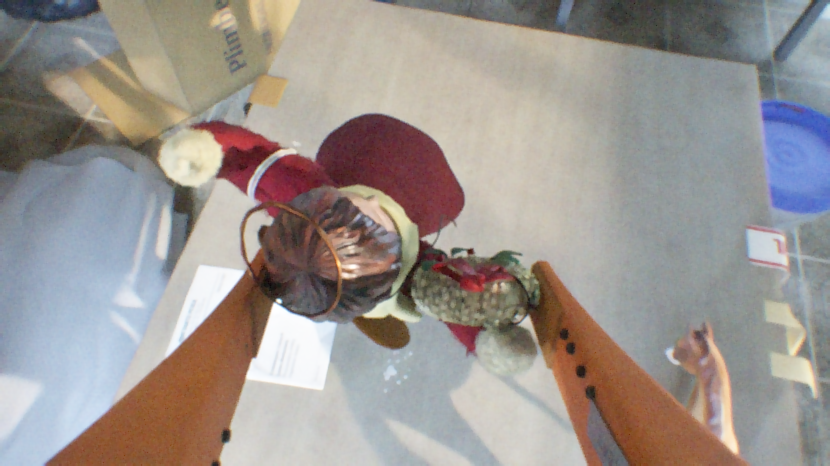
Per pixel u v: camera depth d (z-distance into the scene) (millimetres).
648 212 638
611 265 603
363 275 135
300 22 768
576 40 770
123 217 1319
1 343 1148
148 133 1662
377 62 737
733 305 585
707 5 2039
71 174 1374
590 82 733
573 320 134
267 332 553
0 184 1384
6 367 1135
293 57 736
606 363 119
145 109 1706
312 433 509
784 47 1871
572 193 647
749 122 708
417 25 774
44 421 1120
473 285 131
